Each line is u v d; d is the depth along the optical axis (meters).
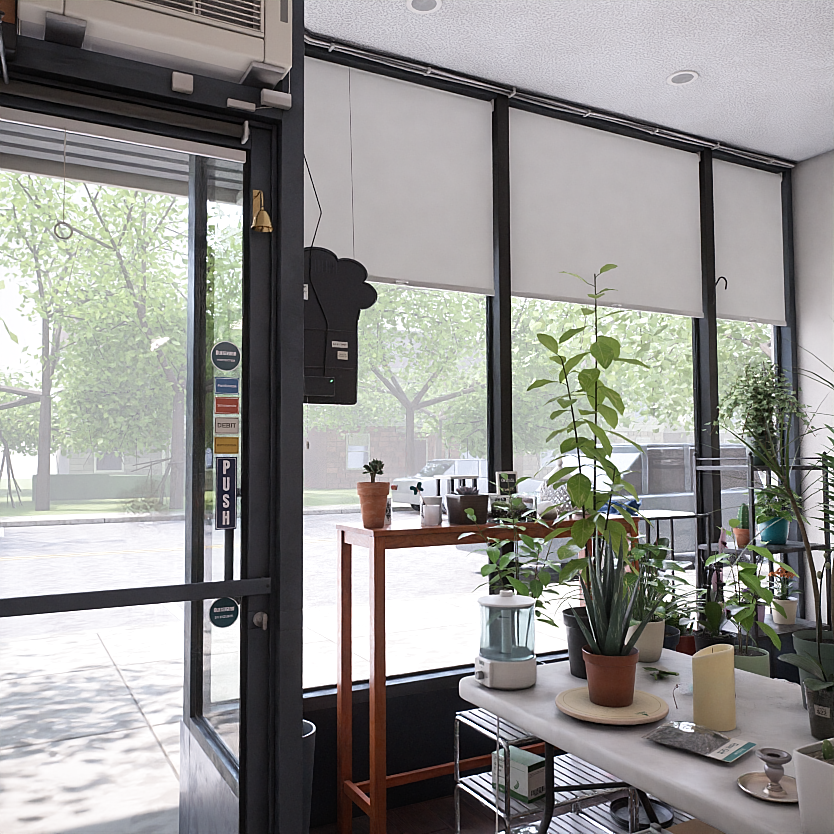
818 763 1.209
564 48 3.065
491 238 3.368
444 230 3.258
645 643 2.277
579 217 3.605
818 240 4.152
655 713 1.750
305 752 2.319
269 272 1.892
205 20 1.690
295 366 1.861
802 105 3.573
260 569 1.845
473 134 3.350
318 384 2.843
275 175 1.894
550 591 2.488
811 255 4.186
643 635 2.277
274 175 1.893
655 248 3.823
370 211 3.100
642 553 2.288
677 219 3.904
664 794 1.459
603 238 3.668
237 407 1.857
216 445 1.829
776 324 4.208
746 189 4.157
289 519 1.835
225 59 1.747
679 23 2.892
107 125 1.747
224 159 1.820
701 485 3.954
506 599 2.062
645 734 1.695
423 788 3.059
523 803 2.323
